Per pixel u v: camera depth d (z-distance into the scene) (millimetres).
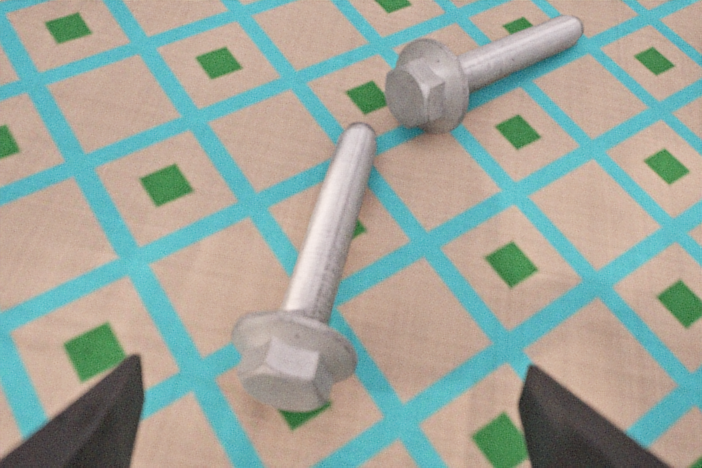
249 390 129
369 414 142
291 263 160
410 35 211
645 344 160
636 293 168
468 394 148
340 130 185
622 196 185
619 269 172
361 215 170
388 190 176
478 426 144
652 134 201
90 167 167
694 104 211
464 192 179
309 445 137
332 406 142
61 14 195
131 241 157
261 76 192
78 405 85
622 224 180
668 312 166
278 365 120
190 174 170
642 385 154
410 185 178
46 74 182
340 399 143
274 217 166
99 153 170
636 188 188
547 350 156
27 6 195
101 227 158
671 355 160
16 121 172
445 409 145
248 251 160
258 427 138
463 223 173
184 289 152
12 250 152
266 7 209
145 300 150
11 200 159
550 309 162
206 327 148
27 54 185
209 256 158
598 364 156
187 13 203
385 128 188
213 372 143
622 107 205
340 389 144
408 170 180
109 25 196
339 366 129
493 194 180
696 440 149
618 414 150
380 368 148
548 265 169
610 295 167
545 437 97
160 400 138
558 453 93
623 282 170
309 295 135
